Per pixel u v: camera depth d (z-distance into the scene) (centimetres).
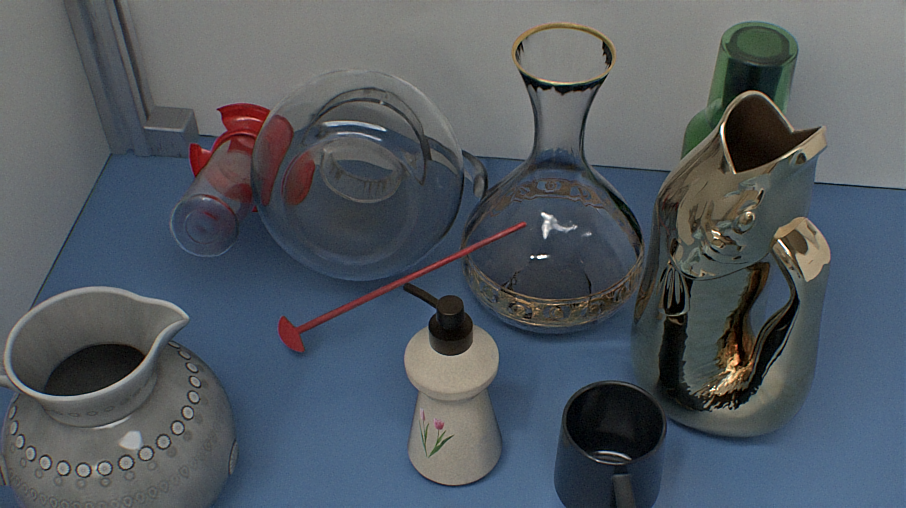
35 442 75.2
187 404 78.0
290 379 94.9
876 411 94.3
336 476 88.6
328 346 97.5
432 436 84.2
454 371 79.2
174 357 80.2
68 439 74.7
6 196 93.8
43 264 101.2
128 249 104.7
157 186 110.6
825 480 89.5
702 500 88.0
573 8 101.4
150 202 109.1
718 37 102.3
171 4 104.8
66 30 102.0
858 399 95.1
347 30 105.2
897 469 90.4
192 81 111.1
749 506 87.7
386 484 88.2
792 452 91.3
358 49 106.7
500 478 88.8
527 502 87.4
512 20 102.9
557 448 84.3
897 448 91.8
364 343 97.8
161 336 74.5
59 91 101.6
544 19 102.5
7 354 73.1
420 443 85.7
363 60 107.5
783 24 100.8
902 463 90.8
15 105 94.0
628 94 107.7
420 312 100.4
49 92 99.7
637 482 81.2
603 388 84.4
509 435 91.6
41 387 75.7
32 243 98.9
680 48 103.5
